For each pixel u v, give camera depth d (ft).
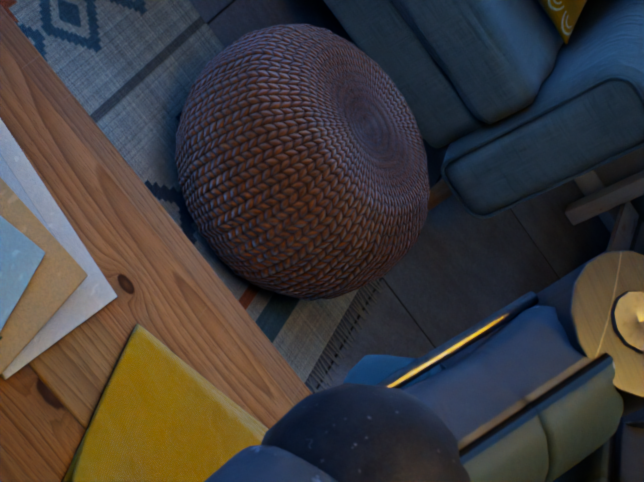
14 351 2.232
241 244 6.109
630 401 0.480
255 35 6.341
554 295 0.495
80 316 2.400
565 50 7.678
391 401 0.433
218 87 6.133
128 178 2.668
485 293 8.604
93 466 2.261
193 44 7.082
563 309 0.483
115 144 6.259
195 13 7.211
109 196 2.602
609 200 9.868
